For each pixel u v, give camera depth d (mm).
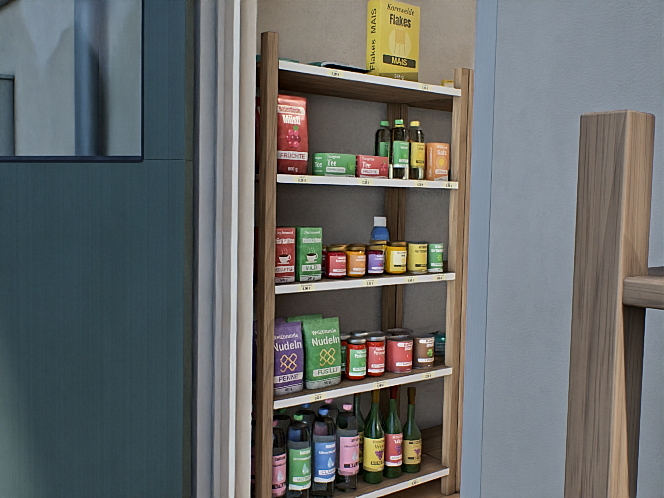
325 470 2503
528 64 1134
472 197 1227
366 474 2670
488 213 1202
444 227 3339
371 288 3084
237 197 2011
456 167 2771
